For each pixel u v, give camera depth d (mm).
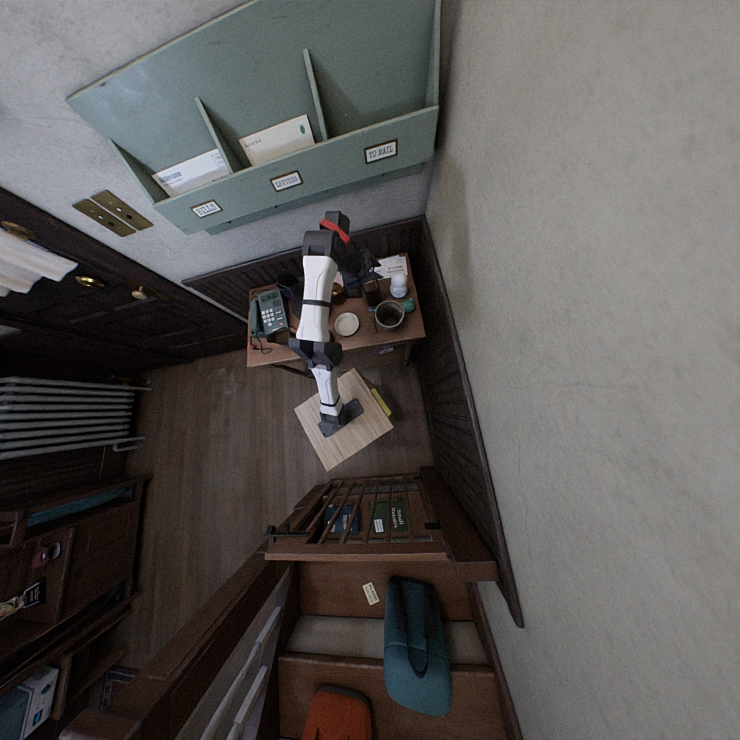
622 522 192
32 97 345
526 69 216
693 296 126
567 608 283
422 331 761
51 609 1104
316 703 636
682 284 130
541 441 297
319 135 454
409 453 1363
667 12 115
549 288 241
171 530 1550
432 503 851
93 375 1660
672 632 161
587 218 184
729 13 96
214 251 745
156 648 1369
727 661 131
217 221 548
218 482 1568
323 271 379
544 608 339
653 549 168
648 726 188
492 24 250
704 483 133
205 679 431
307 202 606
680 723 162
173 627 1381
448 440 855
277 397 1637
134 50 318
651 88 128
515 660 486
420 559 571
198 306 1043
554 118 196
